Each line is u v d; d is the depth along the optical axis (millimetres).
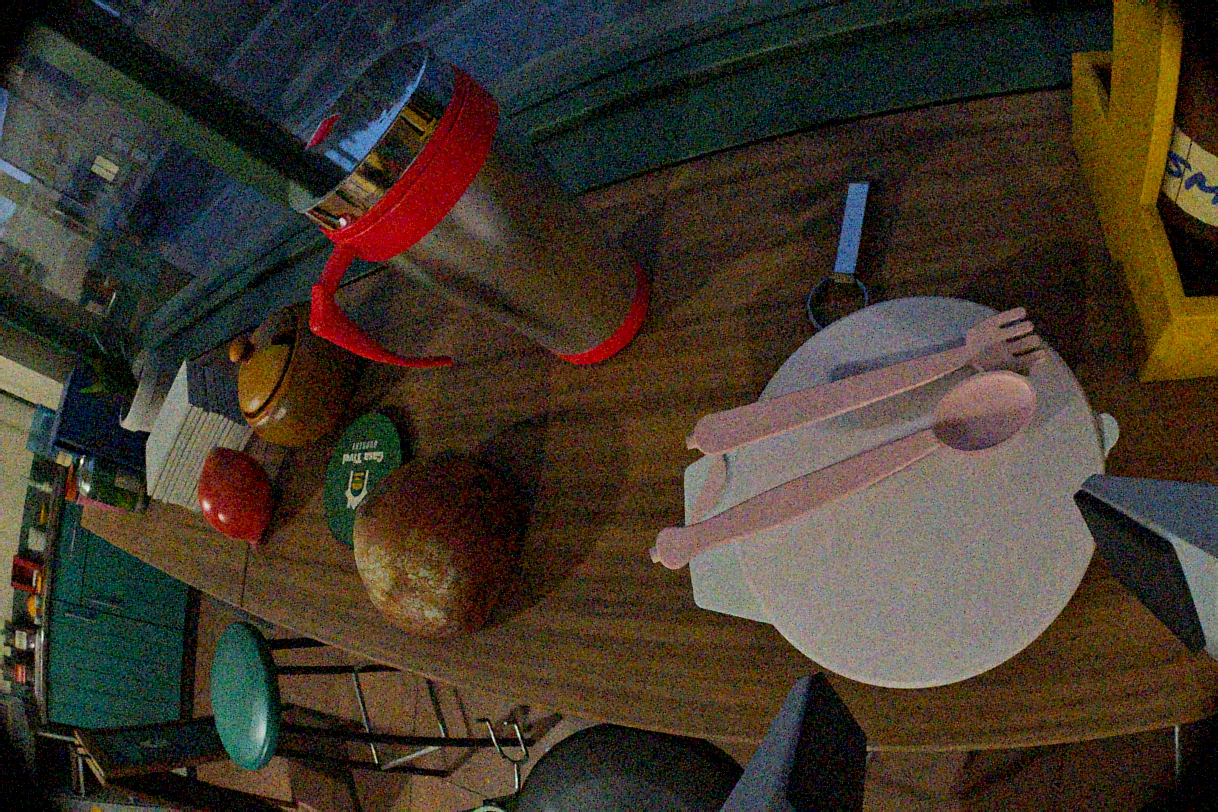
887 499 178
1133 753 635
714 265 312
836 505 188
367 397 443
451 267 236
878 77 294
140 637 2120
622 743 532
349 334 224
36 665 1684
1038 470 155
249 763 851
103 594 2000
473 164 208
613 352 325
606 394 322
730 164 329
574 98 416
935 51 278
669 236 335
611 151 389
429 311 434
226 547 515
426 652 330
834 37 314
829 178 291
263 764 849
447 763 1417
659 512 283
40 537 1941
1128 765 631
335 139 208
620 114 398
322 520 428
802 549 191
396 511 291
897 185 268
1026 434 161
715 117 350
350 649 368
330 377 414
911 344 193
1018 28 250
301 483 462
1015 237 227
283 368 396
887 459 173
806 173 300
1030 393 159
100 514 941
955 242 244
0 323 856
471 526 292
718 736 230
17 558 1781
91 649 1871
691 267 320
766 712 224
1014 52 249
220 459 427
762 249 300
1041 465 155
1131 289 174
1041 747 754
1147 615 150
